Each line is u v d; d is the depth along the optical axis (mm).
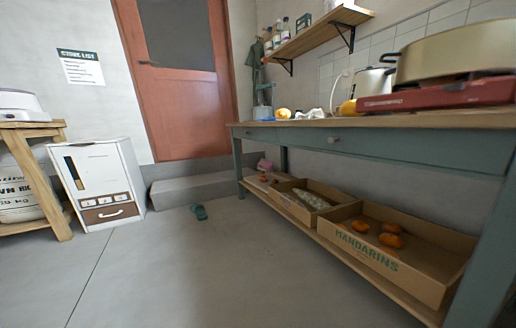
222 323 564
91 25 1132
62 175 961
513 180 248
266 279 715
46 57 1086
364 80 653
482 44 324
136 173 1294
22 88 1078
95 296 671
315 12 1022
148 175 1500
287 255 838
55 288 712
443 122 280
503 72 352
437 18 604
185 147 1633
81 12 1099
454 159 298
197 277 737
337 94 1000
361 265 544
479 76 380
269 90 1607
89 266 818
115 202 1097
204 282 712
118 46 1212
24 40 1033
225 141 1781
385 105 416
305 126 557
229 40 1496
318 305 607
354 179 1024
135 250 913
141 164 1459
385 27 735
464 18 553
